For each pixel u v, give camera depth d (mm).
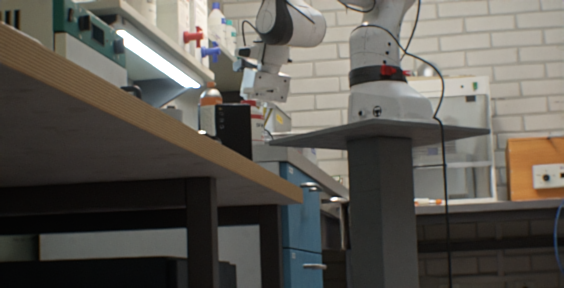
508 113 4693
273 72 2630
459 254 4657
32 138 1070
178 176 1465
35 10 1788
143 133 1063
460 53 4764
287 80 2655
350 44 2357
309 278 2756
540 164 4124
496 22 4751
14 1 1797
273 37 2483
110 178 1461
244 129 1978
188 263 1468
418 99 2254
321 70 4870
